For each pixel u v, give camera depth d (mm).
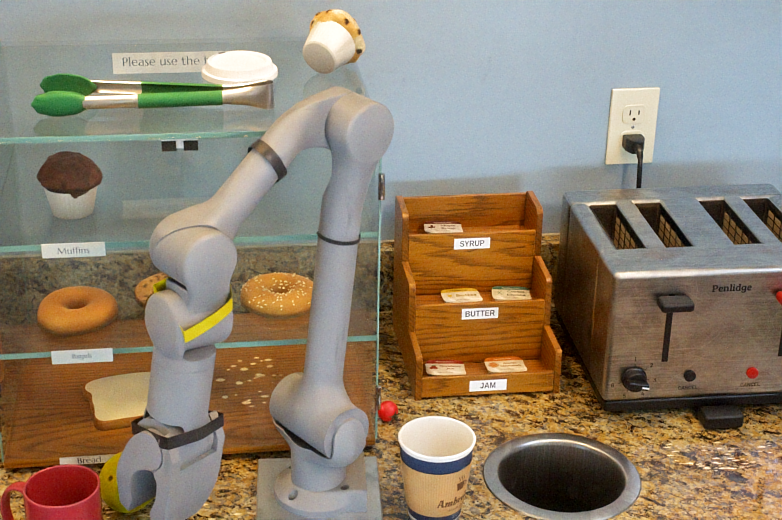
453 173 2115
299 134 1503
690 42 2076
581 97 2090
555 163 2130
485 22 2023
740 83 2114
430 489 1644
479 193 2135
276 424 1708
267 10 1975
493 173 2124
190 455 1551
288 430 1731
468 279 2038
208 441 1570
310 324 1637
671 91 2105
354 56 1813
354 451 1649
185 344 1478
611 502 1836
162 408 1522
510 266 2038
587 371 1966
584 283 1946
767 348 1881
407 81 2045
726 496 1758
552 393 1964
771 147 2165
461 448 1692
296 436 1719
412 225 2065
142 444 1542
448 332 1985
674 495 1757
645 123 2115
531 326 1998
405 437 1681
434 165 2106
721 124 2138
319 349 1635
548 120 2099
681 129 2133
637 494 1754
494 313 1981
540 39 2045
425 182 2116
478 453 1830
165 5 1955
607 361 1861
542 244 2151
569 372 2015
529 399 1949
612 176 2151
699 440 1868
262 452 1823
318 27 1792
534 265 2037
